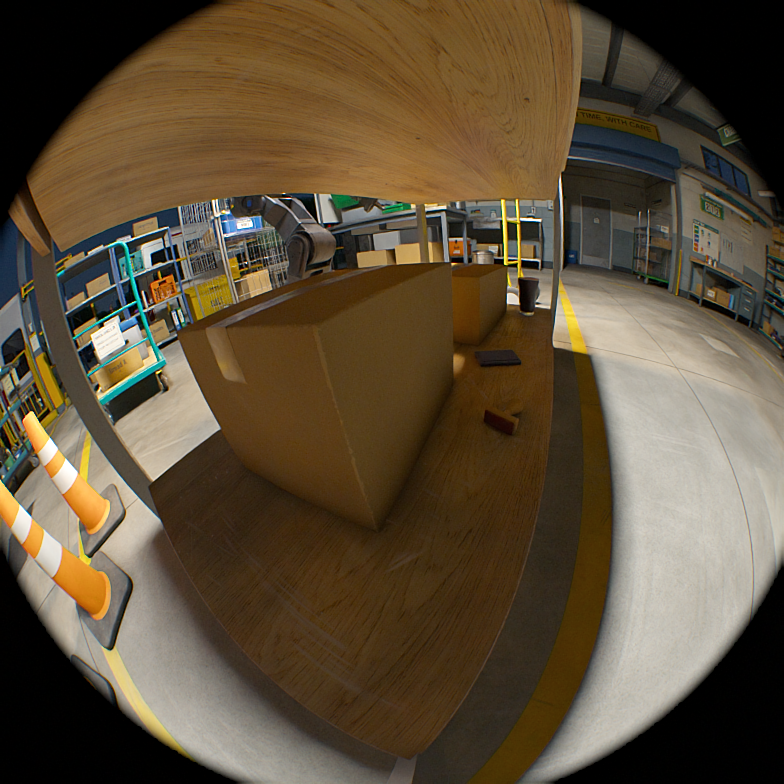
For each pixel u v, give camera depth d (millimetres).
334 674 136
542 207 3443
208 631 252
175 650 181
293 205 844
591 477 490
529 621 270
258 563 246
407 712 98
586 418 667
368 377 216
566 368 933
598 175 3790
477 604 193
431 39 64
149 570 328
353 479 230
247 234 1736
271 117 157
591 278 3184
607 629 196
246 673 197
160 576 326
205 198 328
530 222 3638
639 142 1455
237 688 161
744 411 400
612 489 443
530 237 3878
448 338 457
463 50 74
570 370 916
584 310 1633
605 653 157
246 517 307
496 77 109
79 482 339
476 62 90
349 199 2663
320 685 123
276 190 450
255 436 286
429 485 340
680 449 450
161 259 4747
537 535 411
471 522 281
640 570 259
